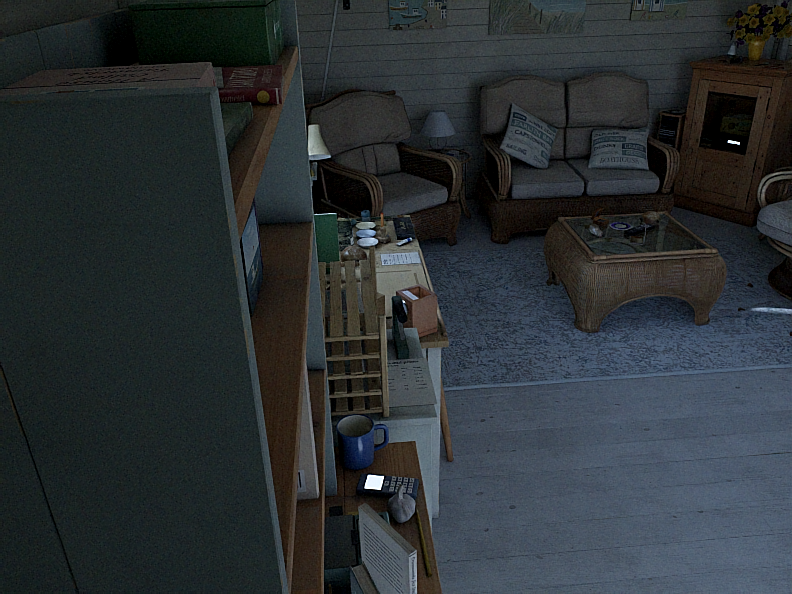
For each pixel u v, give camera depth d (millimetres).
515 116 4685
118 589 418
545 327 3585
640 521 2363
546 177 4512
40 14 740
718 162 4853
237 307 339
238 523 402
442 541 2308
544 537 2311
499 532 2336
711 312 3679
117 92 300
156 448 373
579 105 4808
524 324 3620
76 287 327
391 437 1618
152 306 335
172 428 368
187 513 396
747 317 3619
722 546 2255
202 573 418
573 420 2881
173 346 346
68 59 669
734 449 2685
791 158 4845
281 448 605
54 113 290
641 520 2367
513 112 4701
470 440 2782
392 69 5002
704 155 4920
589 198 4501
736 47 5132
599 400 3003
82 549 402
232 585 425
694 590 2104
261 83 621
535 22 4917
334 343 1551
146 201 311
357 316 1558
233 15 754
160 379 354
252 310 830
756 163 4643
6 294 326
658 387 3078
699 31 5057
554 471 2602
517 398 3034
